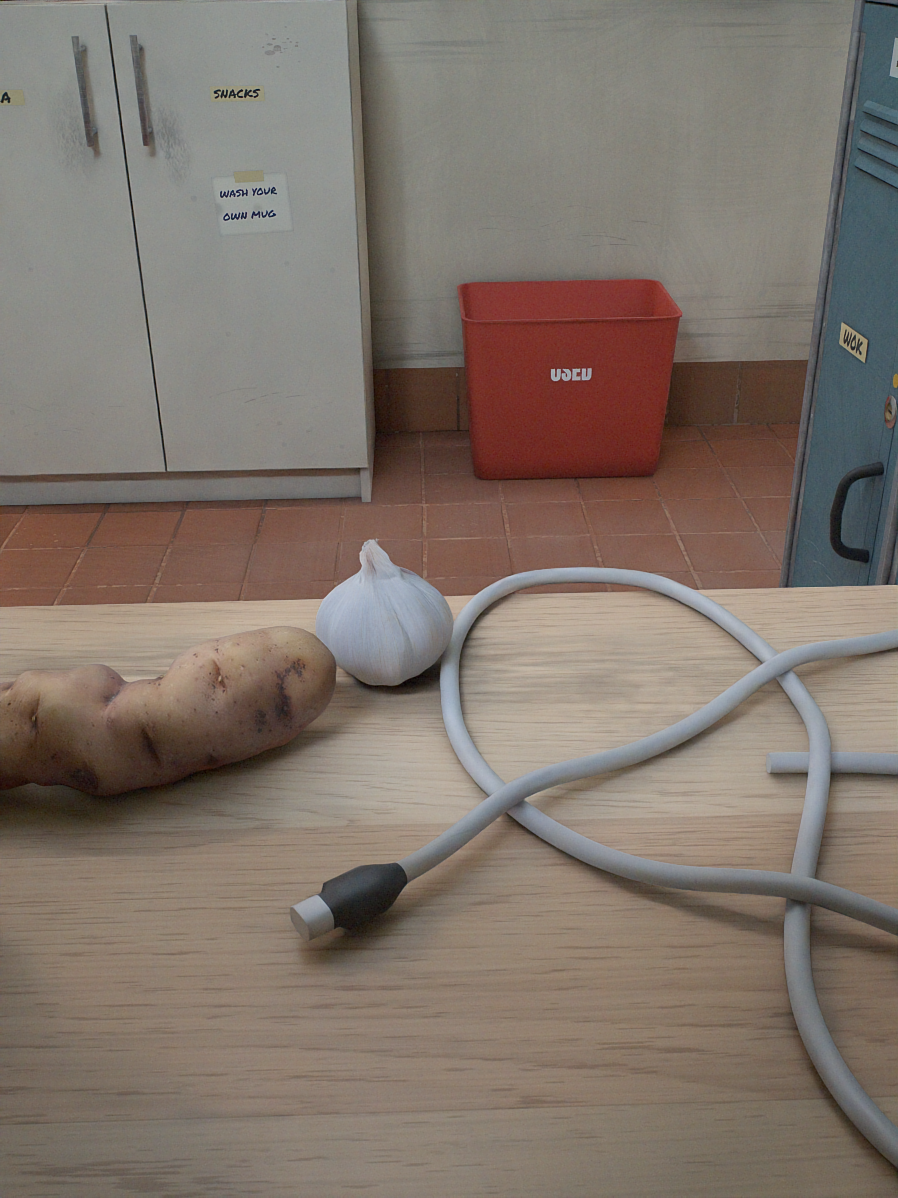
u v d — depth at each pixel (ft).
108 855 1.250
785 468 8.391
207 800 1.328
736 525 7.604
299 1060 1.019
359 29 7.795
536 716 1.462
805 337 8.829
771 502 7.897
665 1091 0.987
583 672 1.547
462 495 8.062
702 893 1.189
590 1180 0.918
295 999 1.078
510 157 8.188
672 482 8.208
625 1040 1.033
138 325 7.324
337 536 7.548
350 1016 1.060
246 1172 0.927
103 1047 1.034
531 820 1.254
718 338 8.815
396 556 7.283
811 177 8.302
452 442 8.905
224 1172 0.928
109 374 7.462
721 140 8.173
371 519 7.751
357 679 1.540
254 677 1.326
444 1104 0.979
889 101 3.938
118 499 8.014
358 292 7.265
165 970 1.110
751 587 6.886
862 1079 0.995
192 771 1.344
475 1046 1.030
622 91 8.012
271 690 1.337
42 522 7.776
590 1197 0.905
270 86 6.717
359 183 7.484
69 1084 1.001
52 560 7.298
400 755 1.396
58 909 1.182
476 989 1.085
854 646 1.544
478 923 1.157
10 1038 1.044
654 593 1.729
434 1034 1.041
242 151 6.873
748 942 1.131
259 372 7.481
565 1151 0.940
